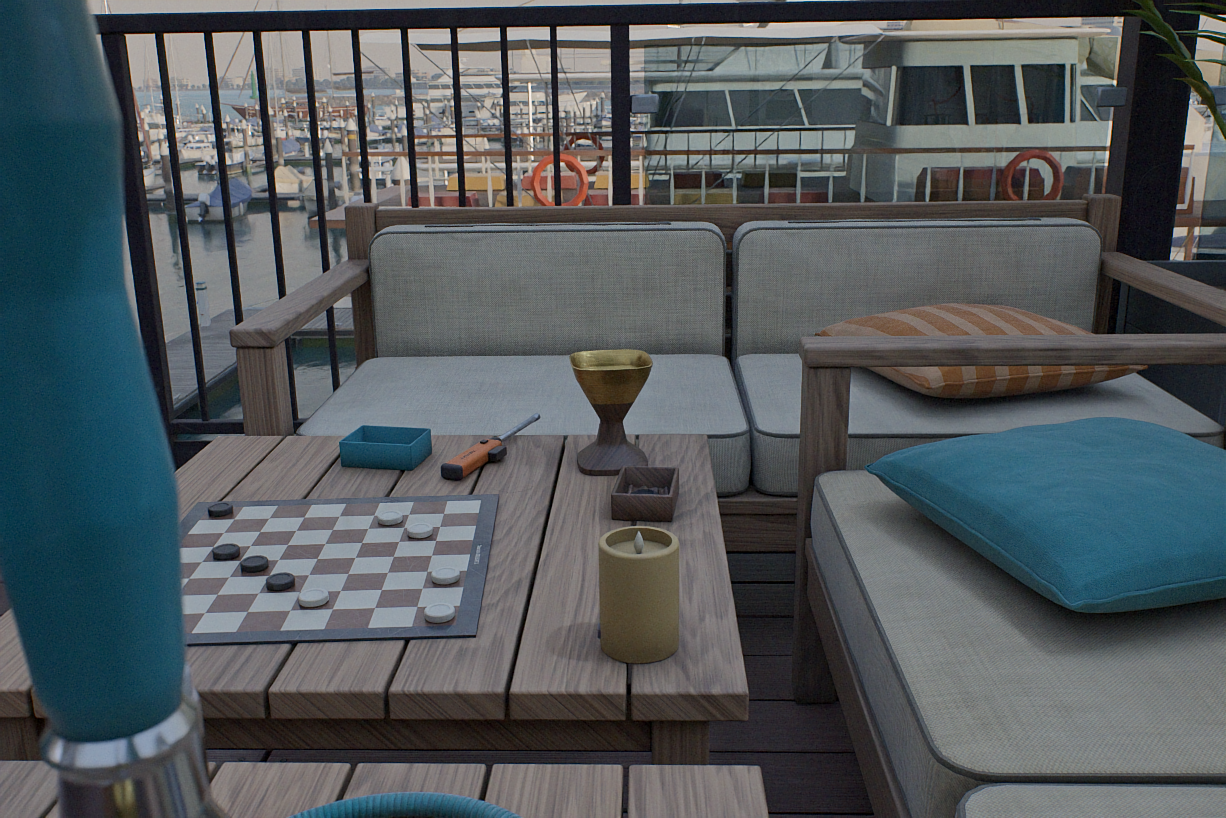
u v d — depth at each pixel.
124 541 0.249
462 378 2.035
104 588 0.249
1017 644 1.062
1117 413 1.781
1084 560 1.050
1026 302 2.214
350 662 0.977
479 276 2.231
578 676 0.948
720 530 1.249
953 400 1.867
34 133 0.223
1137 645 1.061
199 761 0.337
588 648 0.995
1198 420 1.752
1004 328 1.858
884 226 2.192
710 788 0.796
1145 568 1.048
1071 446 1.256
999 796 0.852
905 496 1.324
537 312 2.252
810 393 1.549
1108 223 2.279
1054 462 1.214
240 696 0.936
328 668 0.968
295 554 1.196
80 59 0.228
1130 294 2.339
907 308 2.224
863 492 1.464
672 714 0.927
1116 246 2.466
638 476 1.364
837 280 2.209
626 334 2.260
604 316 2.251
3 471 0.241
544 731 0.987
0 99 0.219
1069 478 1.165
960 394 1.782
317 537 1.240
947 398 1.880
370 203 2.360
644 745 0.988
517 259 2.223
